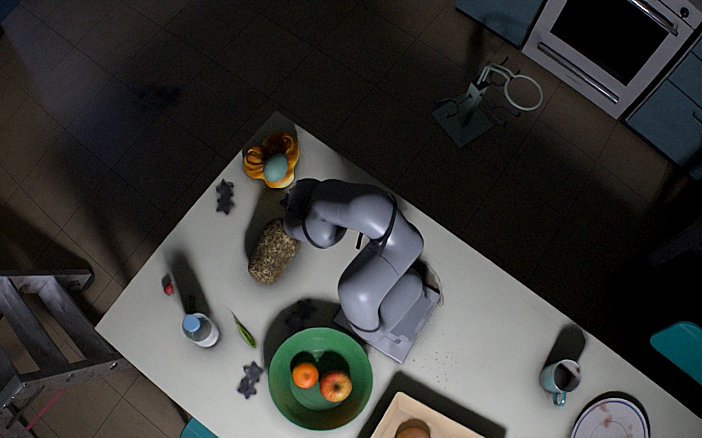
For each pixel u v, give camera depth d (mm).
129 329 1353
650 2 1788
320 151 1533
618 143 2472
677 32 1751
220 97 2407
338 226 1036
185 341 1355
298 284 1418
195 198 2259
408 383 1360
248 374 1342
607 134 2482
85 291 2109
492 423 1339
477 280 1450
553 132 2461
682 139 2201
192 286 1398
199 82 2425
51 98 2364
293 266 1432
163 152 2312
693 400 1592
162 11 2540
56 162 2269
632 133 2497
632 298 2244
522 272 2250
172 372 1329
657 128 2268
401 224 948
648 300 2036
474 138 2415
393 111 2436
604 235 2324
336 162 1526
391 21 2588
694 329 1340
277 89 2435
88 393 1987
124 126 2339
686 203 2227
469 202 2328
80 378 1592
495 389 1366
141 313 1368
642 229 2346
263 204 1477
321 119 2402
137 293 1382
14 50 2443
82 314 1803
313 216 1034
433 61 2531
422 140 2401
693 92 1954
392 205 942
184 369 1334
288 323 1387
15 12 2524
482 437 1270
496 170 2382
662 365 2159
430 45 2558
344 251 1452
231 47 2491
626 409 1349
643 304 2069
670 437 1340
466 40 2583
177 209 2240
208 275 1410
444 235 1482
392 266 947
